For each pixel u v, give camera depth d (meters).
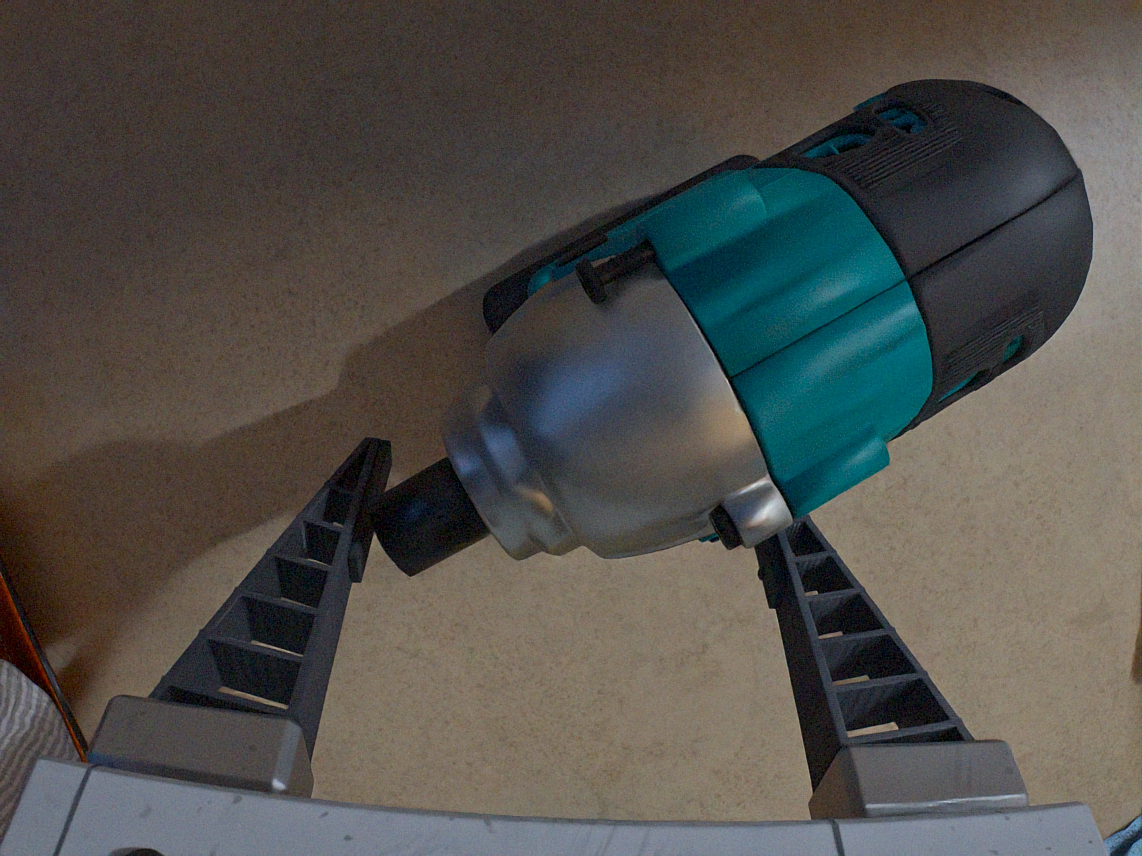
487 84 0.307
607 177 0.314
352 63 0.302
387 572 0.327
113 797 0.077
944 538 0.340
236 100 0.301
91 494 0.315
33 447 0.311
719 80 0.312
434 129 0.308
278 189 0.306
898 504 0.337
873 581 0.340
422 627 0.330
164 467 0.316
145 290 0.307
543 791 0.342
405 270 0.313
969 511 0.340
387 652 0.331
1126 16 0.318
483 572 0.329
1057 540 0.344
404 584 0.328
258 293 0.311
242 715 0.100
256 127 0.303
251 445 0.317
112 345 0.309
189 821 0.077
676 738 0.343
